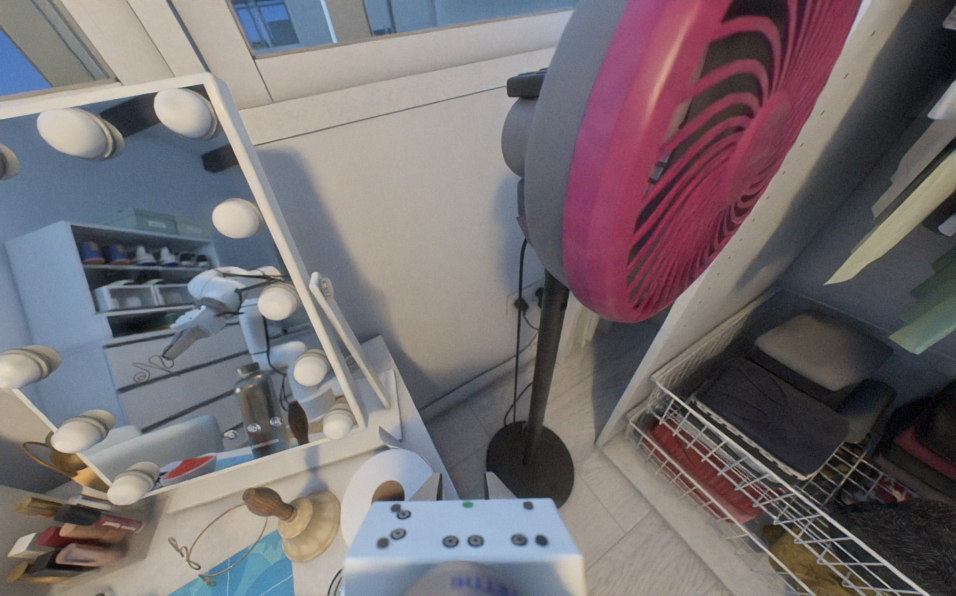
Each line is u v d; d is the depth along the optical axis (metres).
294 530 0.363
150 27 0.298
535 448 0.770
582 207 0.144
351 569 0.127
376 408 0.518
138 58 0.314
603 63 0.121
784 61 0.144
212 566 0.390
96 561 0.380
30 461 0.480
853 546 0.467
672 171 0.132
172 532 0.425
